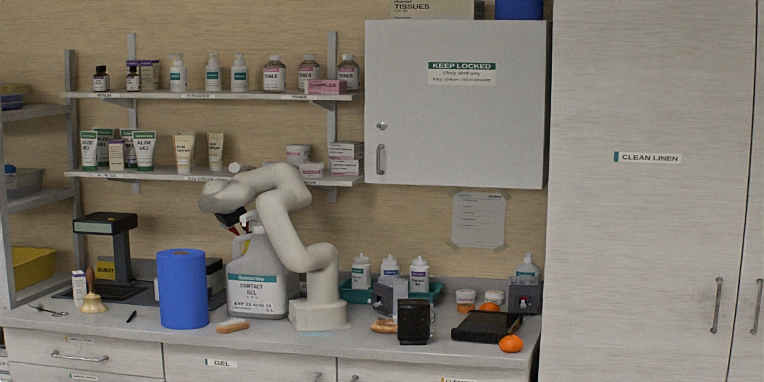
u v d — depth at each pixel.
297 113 3.170
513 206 3.085
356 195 3.184
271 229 2.688
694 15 2.330
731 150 2.376
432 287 3.122
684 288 2.467
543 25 2.701
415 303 2.635
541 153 2.773
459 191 3.109
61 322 2.803
